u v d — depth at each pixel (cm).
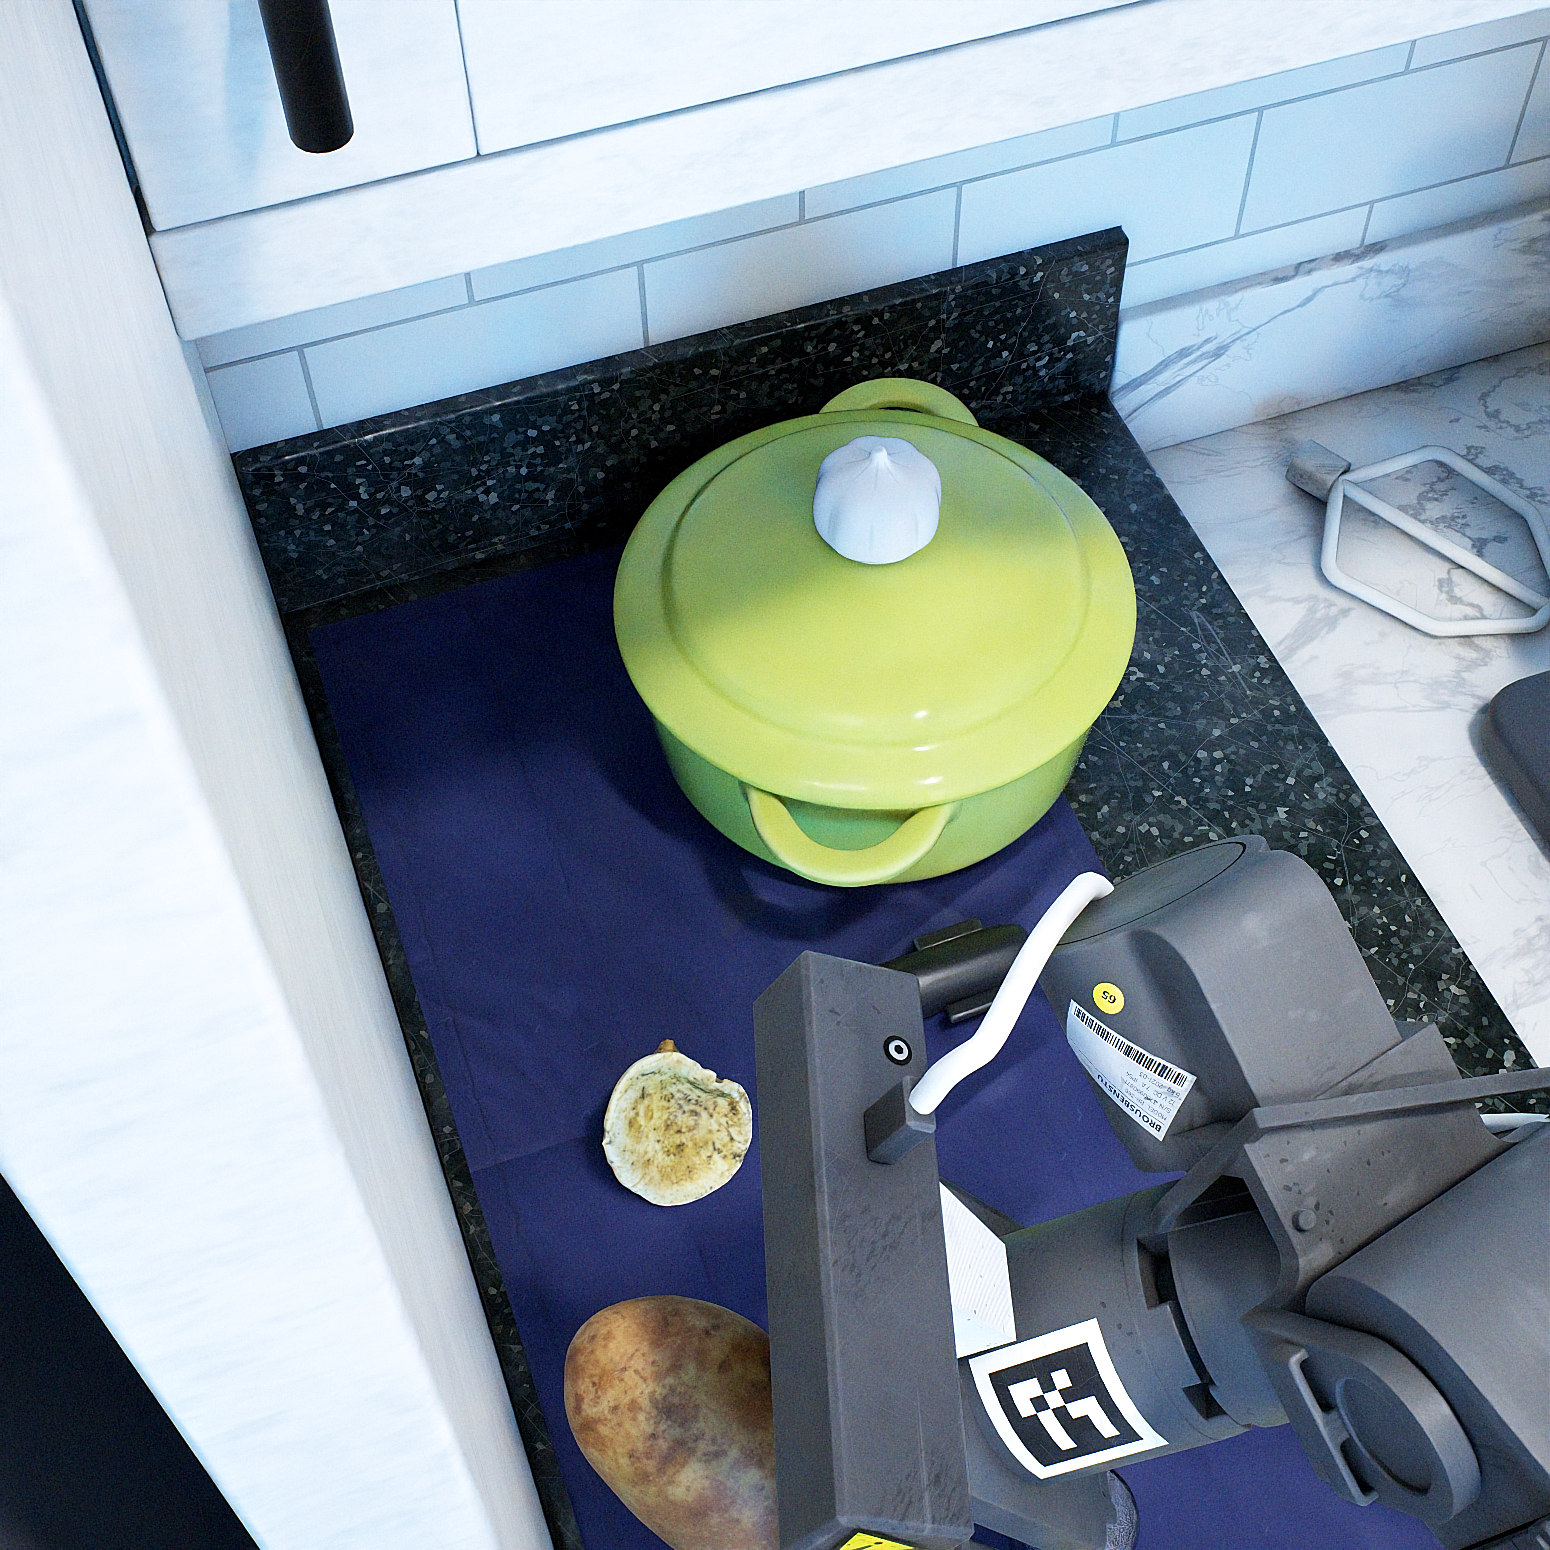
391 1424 18.2
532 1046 89.0
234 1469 17.8
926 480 84.6
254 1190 14.4
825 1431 41.2
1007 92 50.3
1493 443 116.2
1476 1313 37.4
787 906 92.8
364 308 91.8
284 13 37.4
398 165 45.9
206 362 91.1
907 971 87.6
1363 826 95.0
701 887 93.4
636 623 89.2
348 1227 15.3
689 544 89.7
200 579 19.2
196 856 11.5
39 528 9.4
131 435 14.7
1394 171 107.3
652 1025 89.5
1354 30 52.6
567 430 99.8
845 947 91.6
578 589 103.5
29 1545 22.4
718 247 96.0
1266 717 98.6
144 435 16.7
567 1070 88.3
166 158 43.8
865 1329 42.4
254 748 20.0
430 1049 89.0
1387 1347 38.5
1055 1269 48.2
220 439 74.1
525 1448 82.8
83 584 9.7
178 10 41.4
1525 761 100.0
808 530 87.6
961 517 88.3
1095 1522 51.2
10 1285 25.1
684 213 49.8
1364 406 118.0
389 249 47.7
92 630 10.0
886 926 92.2
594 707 99.3
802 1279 43.5
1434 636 108.4
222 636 20.4
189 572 17.4
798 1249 43.9
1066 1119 86.7
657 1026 89.5
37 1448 24.1
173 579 14.5
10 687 10.1
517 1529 31.4
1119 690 99.6
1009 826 90.3
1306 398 117.1
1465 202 110.9
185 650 13.4
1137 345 109.0
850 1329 42.3
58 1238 14.0
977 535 87.9
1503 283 115.3
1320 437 116.6
